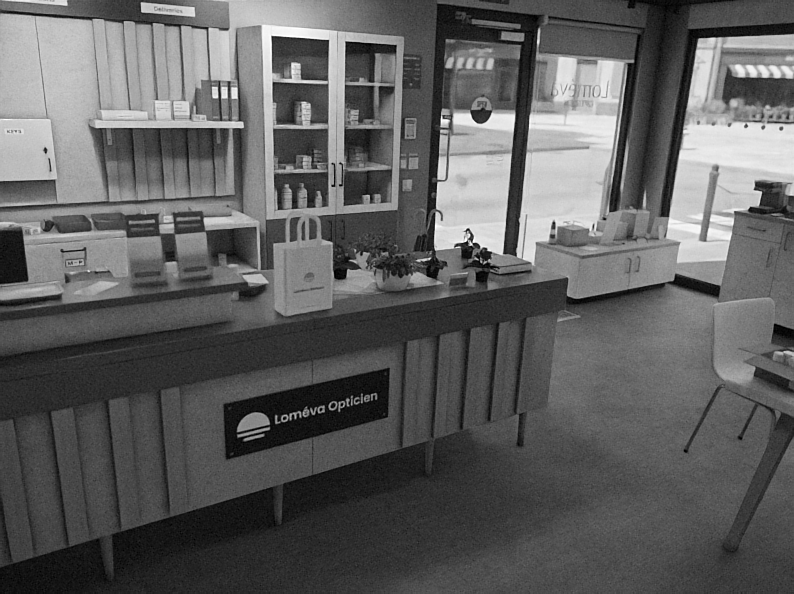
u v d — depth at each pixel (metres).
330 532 2.645
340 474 3.043
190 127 3.843
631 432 3.522
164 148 4.004
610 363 4.422
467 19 4.901
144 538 2.571
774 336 5.047
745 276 5.199
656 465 3.215
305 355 2.408
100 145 3.835
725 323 3.162
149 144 3.975
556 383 4.085
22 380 1.919
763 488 2.473
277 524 2.676
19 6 3.428
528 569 2.480
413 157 5.021
